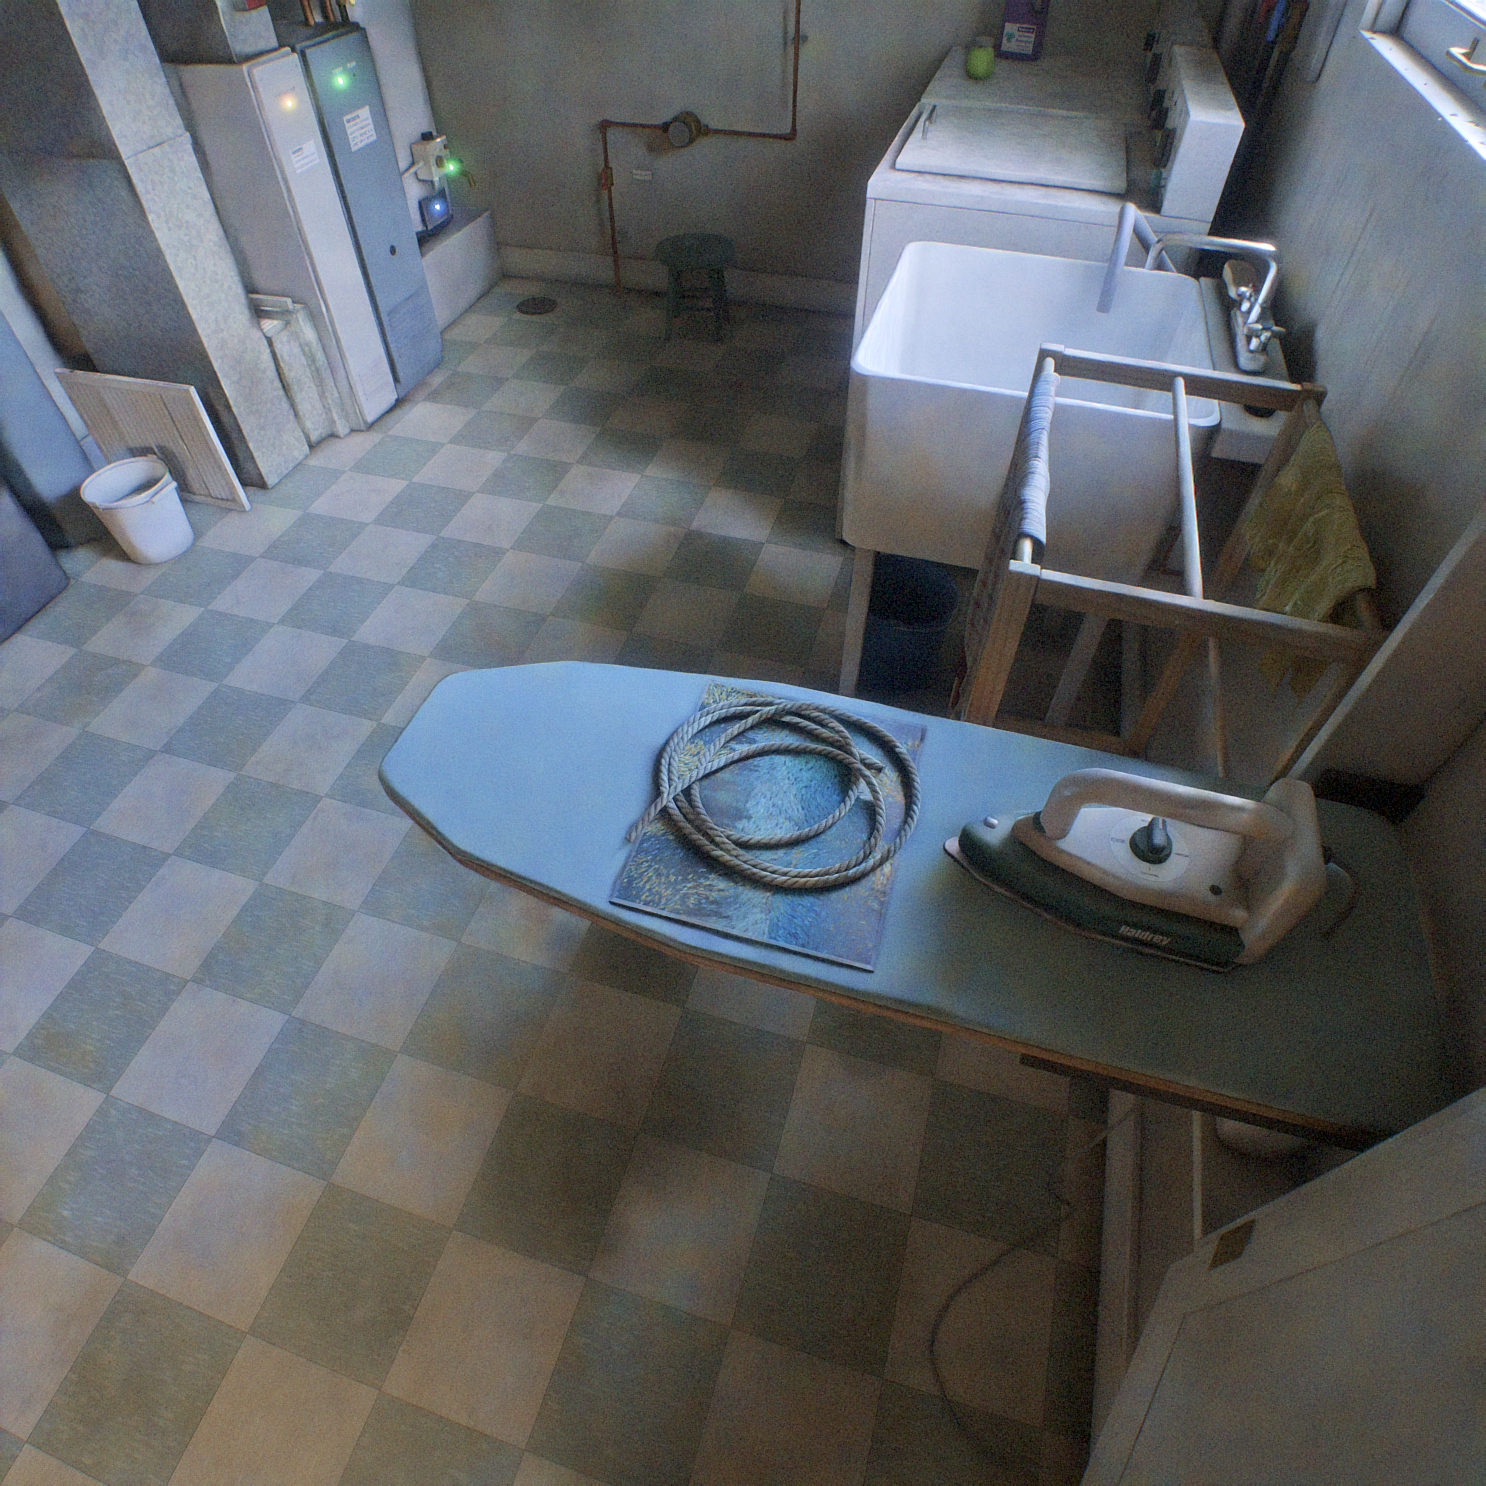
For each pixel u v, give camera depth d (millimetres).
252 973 1632
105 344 2416
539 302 3530
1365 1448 379
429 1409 1197
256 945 1670
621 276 3589
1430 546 876
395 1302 1284
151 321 2308
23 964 1639
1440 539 859
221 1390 1206
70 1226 1342
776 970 689
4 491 2141
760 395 3025
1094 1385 1207
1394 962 686
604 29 2949
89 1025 1562
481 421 2925
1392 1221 466
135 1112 1462
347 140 2468
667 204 3339
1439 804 751
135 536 2358
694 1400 1207
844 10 2722
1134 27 2541
